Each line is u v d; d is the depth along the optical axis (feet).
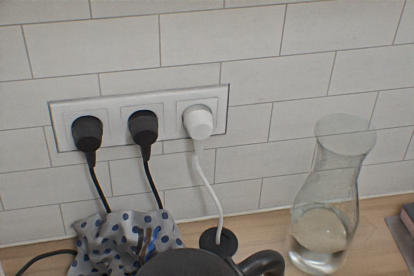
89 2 2.228
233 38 2.459
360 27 2.544
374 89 2.808
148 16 2.314
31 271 2.963
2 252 3.032
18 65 2.357
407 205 3.177
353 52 2.631
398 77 2.784
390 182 3.315
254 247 3.098
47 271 2.965
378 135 3.032
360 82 2.761
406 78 2.798
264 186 3.139
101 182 2.889
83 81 2.465
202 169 2.961
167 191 3.023
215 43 2.459
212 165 2.955
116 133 2.678
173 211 3.138
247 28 2.439
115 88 2.520
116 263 2.868
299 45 2.548
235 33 2.444
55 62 2.378
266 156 2.984
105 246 2.885
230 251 3.063
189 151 2.858
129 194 2.984
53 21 2.254
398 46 2.656
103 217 3.065
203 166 2.947
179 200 3.087
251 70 2.591
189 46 2.445
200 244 3.089
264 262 2.234
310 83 2.707
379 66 2.716
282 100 2.746
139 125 2.560
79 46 2.349
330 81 2.722
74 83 2.464
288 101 2.757
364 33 2.570
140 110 2.613
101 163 2.803
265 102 2.734
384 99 2.865
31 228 3.018
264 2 2.370
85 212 3.013
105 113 2.583
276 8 2.400
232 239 3.113
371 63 2.694
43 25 2.258
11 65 2.351
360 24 2.534
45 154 2.699
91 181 2.871
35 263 2.994
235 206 3.206
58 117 2.555
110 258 2.912
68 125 2.590
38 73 2.399
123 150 2.772
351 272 3.018
